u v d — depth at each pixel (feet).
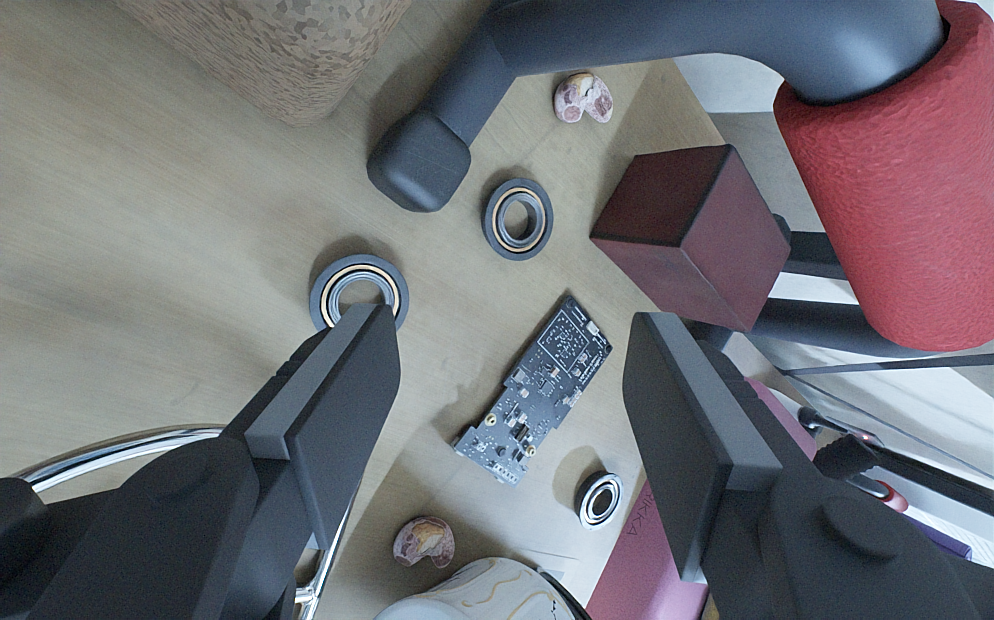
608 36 0.329
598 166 0.625
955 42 0.241
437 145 0.399
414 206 0.417
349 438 0.204
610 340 0.707
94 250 0.352
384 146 0.391
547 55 0.385
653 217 0.554
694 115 0.718
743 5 0.257
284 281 0.430
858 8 0.237
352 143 0.441
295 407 0.169
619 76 0.615
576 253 0.632
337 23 0.206
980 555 3.333
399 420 0.527
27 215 0.329
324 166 0.431
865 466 1.284
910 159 0.273
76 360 0.358
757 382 0.990
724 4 0.262
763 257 0.597
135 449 0.303
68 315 0.351
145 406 0.388
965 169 0.279
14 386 0.343
